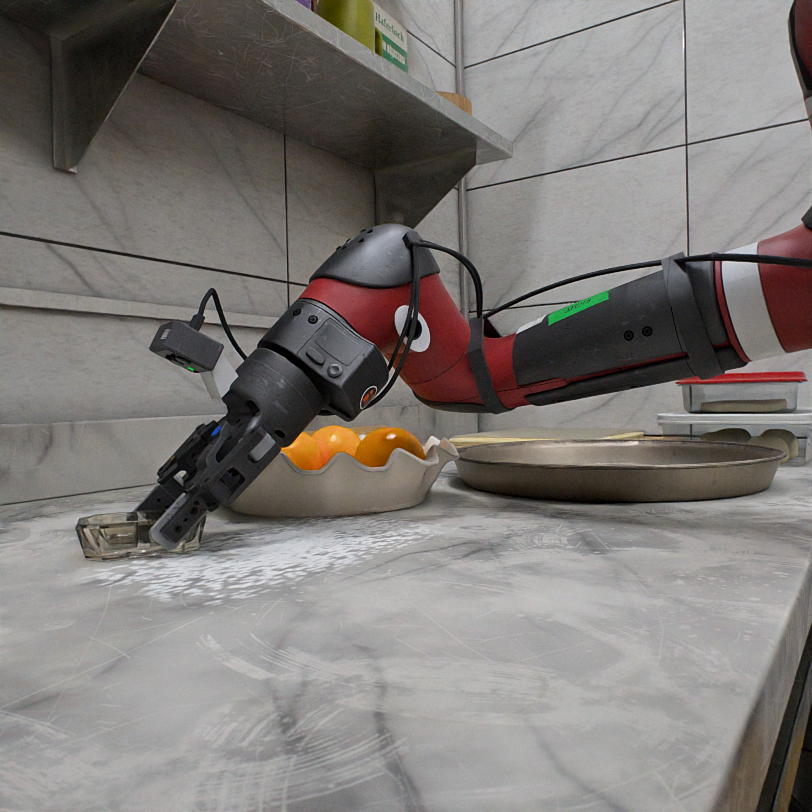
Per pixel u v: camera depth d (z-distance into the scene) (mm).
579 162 1561
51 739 236
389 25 1220
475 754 221
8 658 313
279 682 280
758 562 454
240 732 238
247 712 254
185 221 1040
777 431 1106
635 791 198
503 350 648
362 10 1021
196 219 1057
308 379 562
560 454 1067
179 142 1032
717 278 519
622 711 248
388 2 1477
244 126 1138
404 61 1262
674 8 1440
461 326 658
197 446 564
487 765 214
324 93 1050
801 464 1015
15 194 836
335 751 224
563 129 1580
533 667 289
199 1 800
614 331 563
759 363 1368
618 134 1511
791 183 1330
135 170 971
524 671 285
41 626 356
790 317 491
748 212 1373
